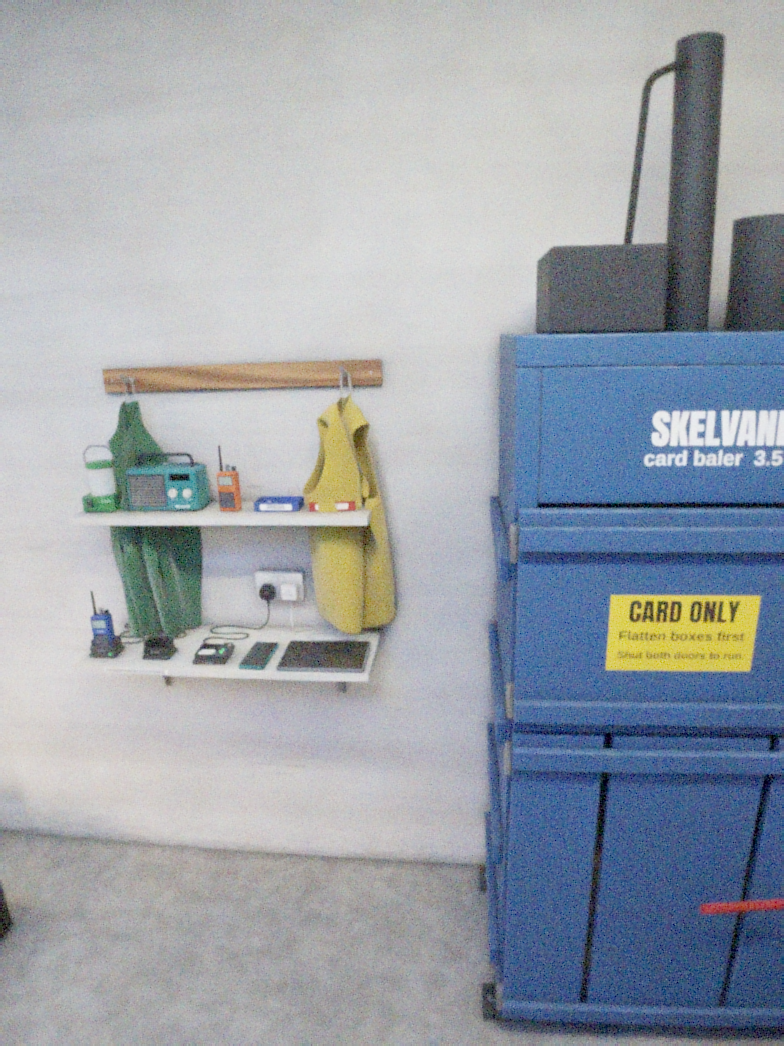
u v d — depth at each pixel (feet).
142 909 7.057
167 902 7.152
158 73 5.627
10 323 6.393
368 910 7.013
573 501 4.355
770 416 4.073
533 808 4.932
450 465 6.340
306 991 6.100
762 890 4.943
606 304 4.483
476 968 6.290
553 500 4.367
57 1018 5.814
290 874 7.531
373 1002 5.977
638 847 4.939
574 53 5.269
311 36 5.431
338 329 6.095
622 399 4.143
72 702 7.566
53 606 7.233
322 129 5.631
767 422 4.085
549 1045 5.517
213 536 6.797
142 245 6.059
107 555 6.986
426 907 7.029
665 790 4.777
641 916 5.121
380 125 5.577
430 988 6.100
